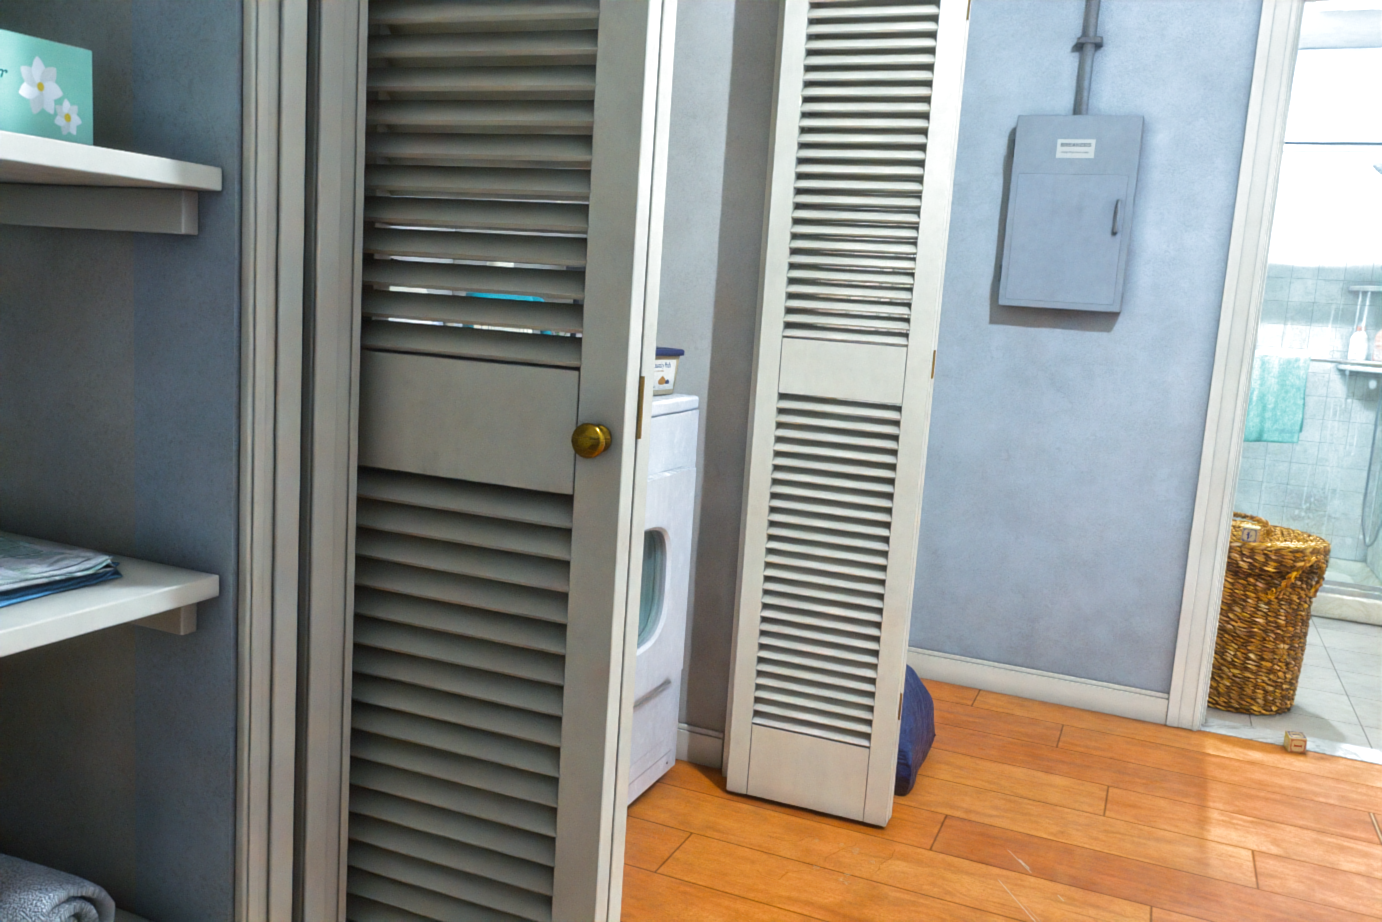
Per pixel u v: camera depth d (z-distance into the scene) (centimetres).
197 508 103.2
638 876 223.3
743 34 255.9
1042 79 324.1
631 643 112.3
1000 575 343.7
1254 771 298.0
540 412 108.3
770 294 245.4
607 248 103.7
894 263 235.4
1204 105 308.5
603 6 101.3
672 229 267.8
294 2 98.8
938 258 231.3
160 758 108.5
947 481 347.0
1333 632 444.2
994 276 335.1
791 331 245.4
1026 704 337.7
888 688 245.2
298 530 107.0
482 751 115.4
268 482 103.4
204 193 98.9
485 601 113.3
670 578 245.0
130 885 112.1
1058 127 314.8
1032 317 332.1
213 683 104.7
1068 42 320.4
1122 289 313.0
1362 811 277.5
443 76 109.4
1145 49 312.8
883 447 240.0
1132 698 330.9
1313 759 309.3
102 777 112.0
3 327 110.8
